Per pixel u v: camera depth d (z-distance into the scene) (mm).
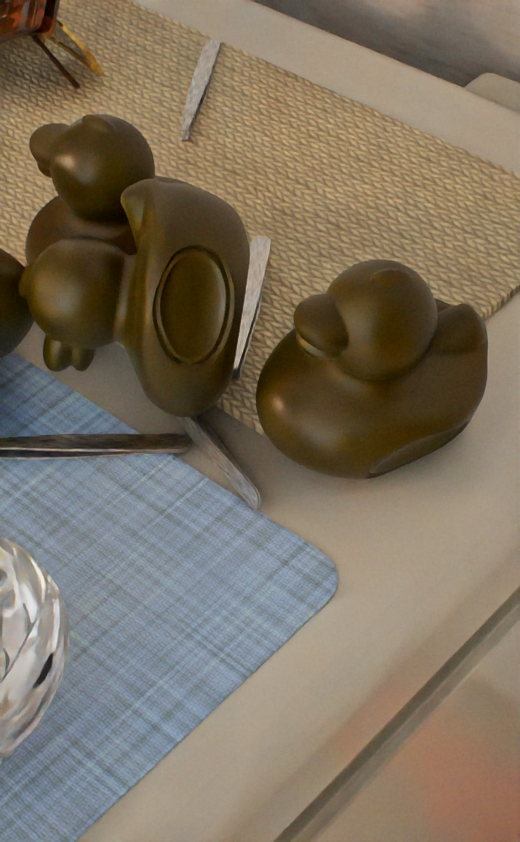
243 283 553
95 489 577
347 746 522
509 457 575
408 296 520
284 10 946
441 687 578
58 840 471
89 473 583
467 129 732
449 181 696
